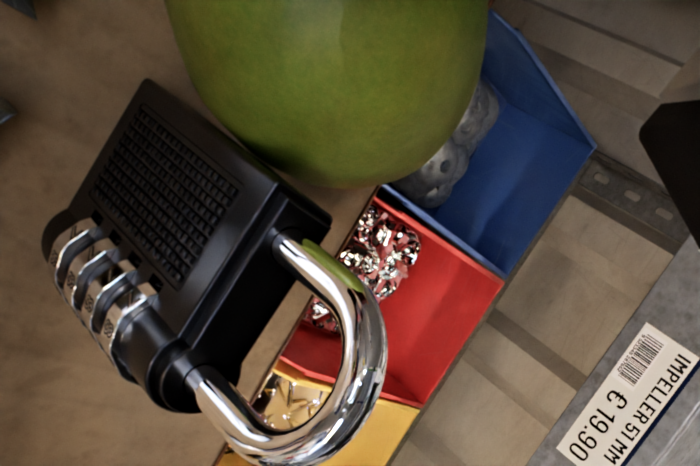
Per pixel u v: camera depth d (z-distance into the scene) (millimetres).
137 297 131
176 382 130
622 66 844
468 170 679
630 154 864
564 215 864
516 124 657
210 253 127
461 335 663
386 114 123
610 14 897
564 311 888
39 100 136
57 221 150
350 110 120
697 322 264
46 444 186
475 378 944
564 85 921
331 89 116
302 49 110
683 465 297
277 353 228
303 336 618
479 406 937
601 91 880
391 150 133
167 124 140
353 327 114
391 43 113
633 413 273
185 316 127
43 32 130
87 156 149
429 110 129
